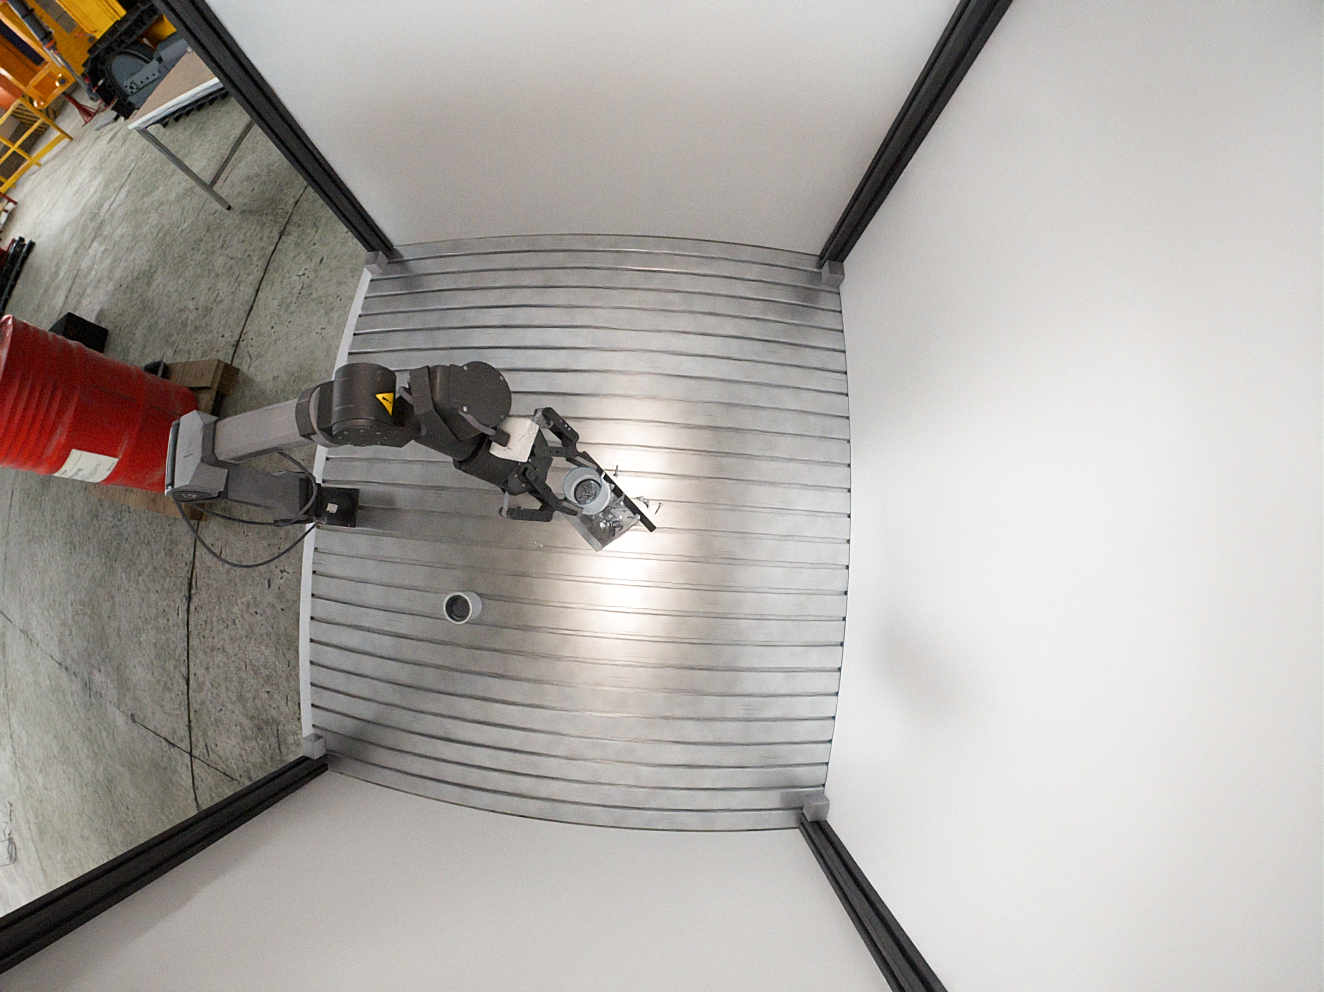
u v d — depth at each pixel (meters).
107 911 0.165
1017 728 0.290
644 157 0.574
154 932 0.182
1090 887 0.161
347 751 0.661
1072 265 0.242
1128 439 0.209
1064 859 0.193
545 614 0.696
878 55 0.335
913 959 0.293
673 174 0.609
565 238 0.776
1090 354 0.239
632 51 0.384
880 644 0.570
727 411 0.735
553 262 0.769
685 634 0.693
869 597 0.622
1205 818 0.103
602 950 0.372
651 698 0.681
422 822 0.578
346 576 0.711
